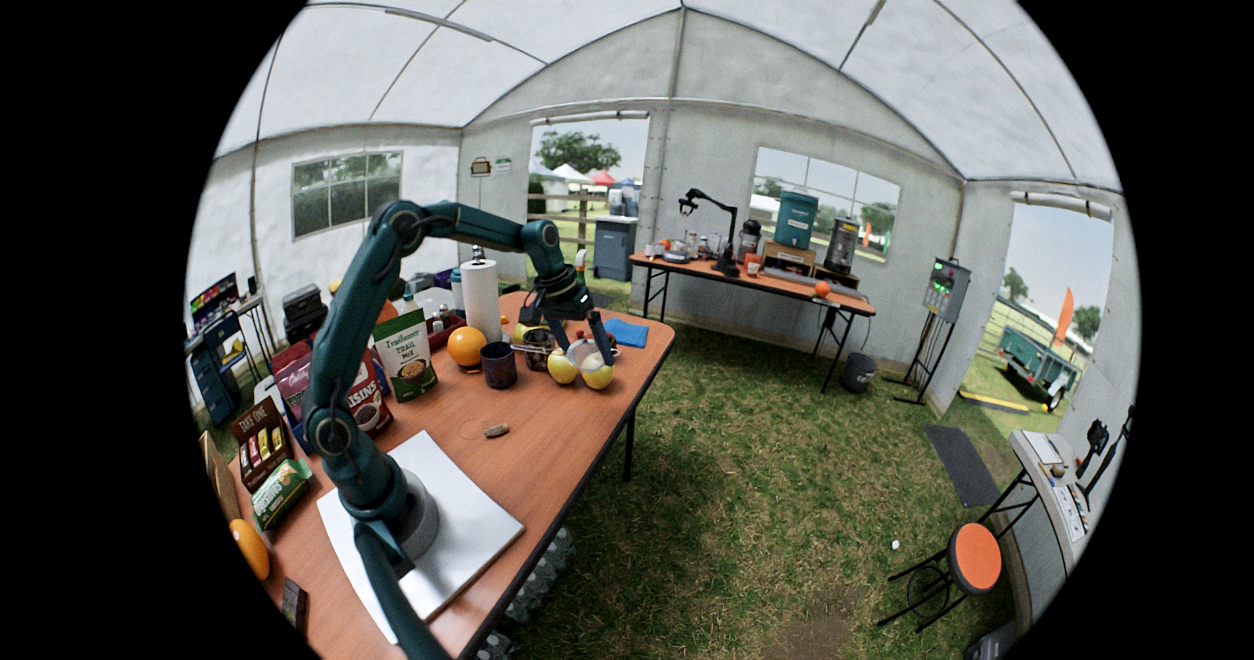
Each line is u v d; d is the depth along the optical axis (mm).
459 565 225
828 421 1711
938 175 1646
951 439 1441
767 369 2275
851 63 1440
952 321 1573
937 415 1735
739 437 1548
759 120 2045
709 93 2089
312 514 145
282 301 981
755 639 551
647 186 2550
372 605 99
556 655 448
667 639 565
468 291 643
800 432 1607
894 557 752
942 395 1751
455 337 596
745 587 759
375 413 361
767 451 1454
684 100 2142
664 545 928
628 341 869
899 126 1649
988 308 1310
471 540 266
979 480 998
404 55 1029
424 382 515
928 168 1665
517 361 705
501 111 2641
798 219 1915
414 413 454
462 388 565
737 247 2533
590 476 446
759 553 898
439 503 297
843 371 2366
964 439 1414
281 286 1046
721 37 1808
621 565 826
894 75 1190
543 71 2334
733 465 1354
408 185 2403
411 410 458
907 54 867
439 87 1781
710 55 1921
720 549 921
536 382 641
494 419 507
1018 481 392
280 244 939
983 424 1554
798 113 1915
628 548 899
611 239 3799
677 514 1059
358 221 1885
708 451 1434
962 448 1328
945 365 1803
